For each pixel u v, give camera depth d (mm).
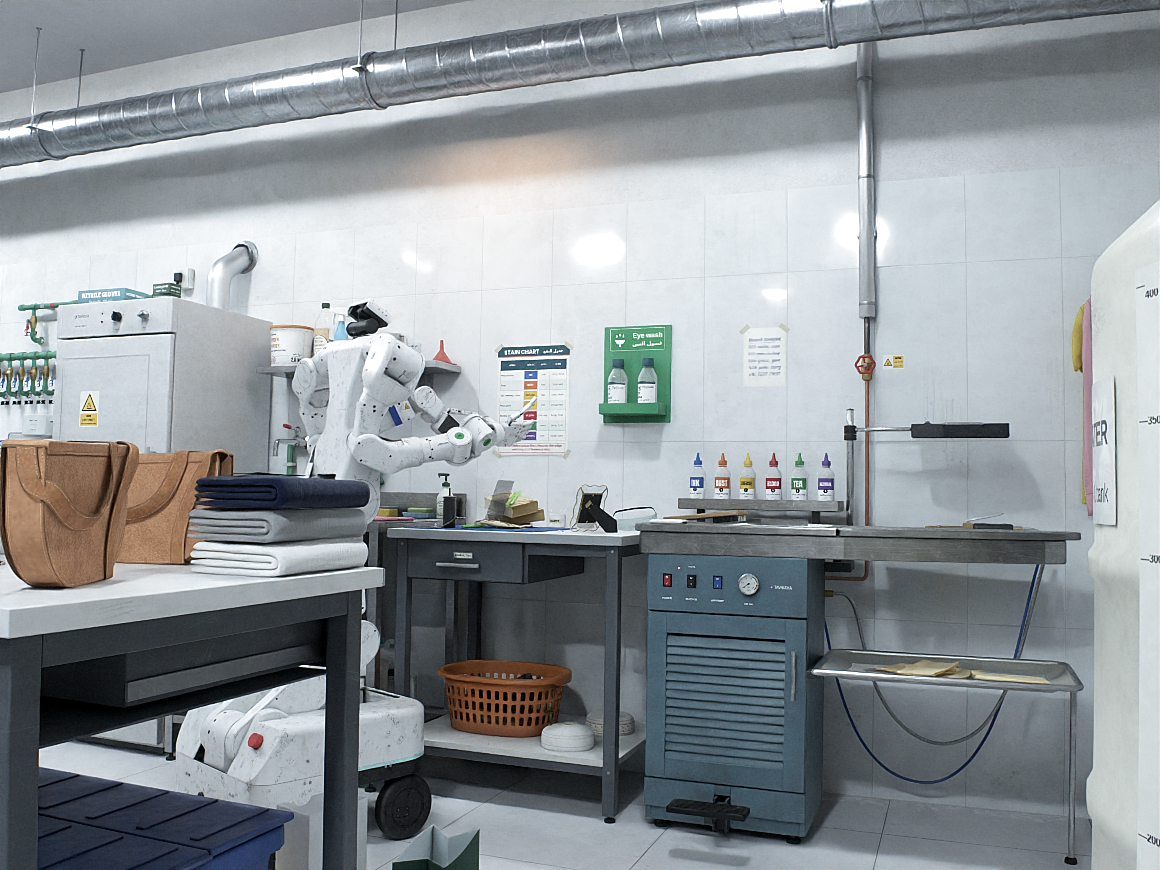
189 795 1590
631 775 3584
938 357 3351
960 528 2993
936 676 2817
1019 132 3306
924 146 3414
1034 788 3162
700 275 3661
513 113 3982
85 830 1405
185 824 1450
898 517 3366
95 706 1272
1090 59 3238
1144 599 969
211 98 3965
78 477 1199
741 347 3592
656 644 3019
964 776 3240
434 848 2308
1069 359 3205
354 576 1541
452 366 3916
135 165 4681
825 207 3515
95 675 1226
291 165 4353
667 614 3013
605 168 3828
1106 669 1066
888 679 2714
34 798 1014
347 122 4262
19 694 1001
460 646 3913
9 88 4993
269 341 4285
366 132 4224
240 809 1529
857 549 2840
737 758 2922
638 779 3534
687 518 3234
